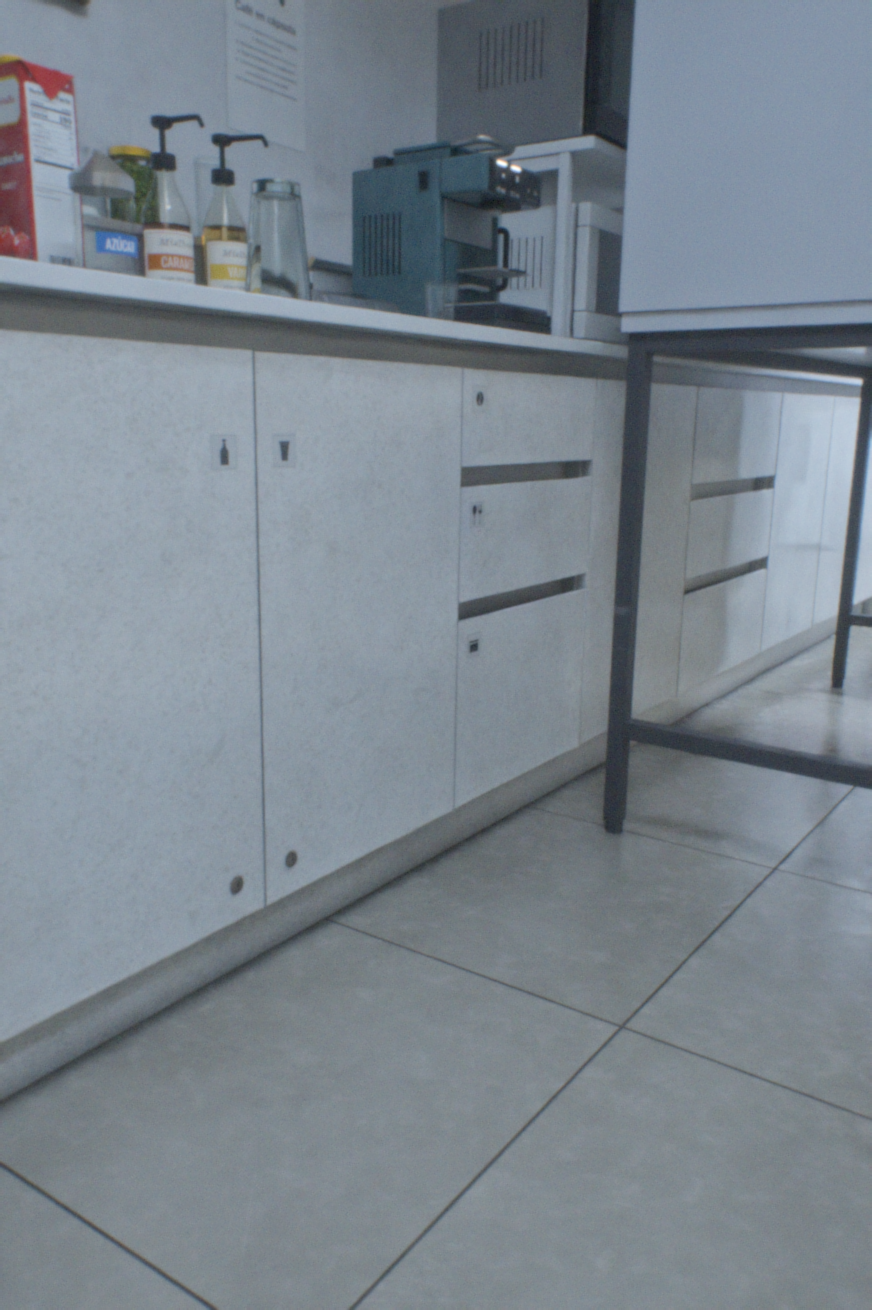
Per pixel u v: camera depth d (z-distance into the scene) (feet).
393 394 4.938
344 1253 3.212
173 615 4.036
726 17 5.226
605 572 7.034
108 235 3.714
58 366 3.489
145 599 3.915
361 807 5.185
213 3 6.245
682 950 5.054
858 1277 3.164
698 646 8.628
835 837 6.456
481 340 5.355
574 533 6.599
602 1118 3.841
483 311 5.759
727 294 5.443
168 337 4.044
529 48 6.603
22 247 3.876
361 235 6.128
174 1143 3.678
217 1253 3.207
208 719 4.261
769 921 5.362
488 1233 3.298
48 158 3.842
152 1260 3.178
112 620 3.807
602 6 6.305
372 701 5.137
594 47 6.374
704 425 8.070
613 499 6.978
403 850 5.803
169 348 3.846
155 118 5.147
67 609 3.646
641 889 5.697
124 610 3.844
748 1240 3.293
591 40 6.378
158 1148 3.652
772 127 5.184
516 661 6.231
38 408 3.451
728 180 5.347
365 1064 4.132
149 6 5.896
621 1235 3.301
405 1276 3.132
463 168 5.680
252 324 4.385
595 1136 3.745
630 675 6.258
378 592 5.055
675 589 8.062
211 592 4.178
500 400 5.694
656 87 5.481
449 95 6.976
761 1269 3.184
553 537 6.386
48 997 3.814
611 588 7.144
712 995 4.667
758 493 9.293
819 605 11.398
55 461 3.528
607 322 7.008
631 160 5.621
